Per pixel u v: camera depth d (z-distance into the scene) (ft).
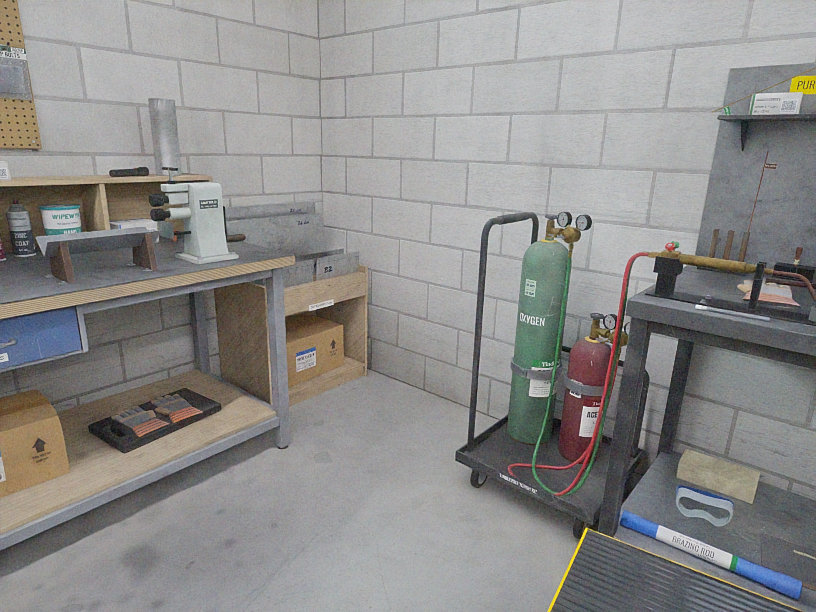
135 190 7.352
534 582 5.266
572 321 7.253
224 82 8.123
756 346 3.982
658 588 2.589
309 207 9.644
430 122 8.099
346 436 7.821
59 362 7.179
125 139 7.225
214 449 6.571
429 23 7.751
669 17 5.775
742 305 4.258
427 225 8.551
